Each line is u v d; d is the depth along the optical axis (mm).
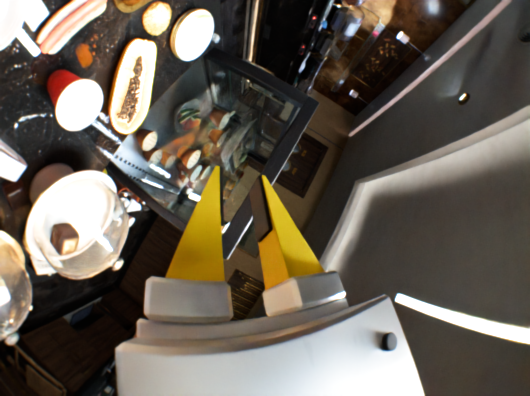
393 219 1616
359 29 2324
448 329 489
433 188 1296
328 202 2929
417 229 1245
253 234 2950
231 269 2728
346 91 3586
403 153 1673
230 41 2096
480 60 878
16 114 114
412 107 1867
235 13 1764
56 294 859
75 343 691
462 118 1006
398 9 1708
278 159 517
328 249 2117
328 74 3467
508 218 511
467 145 1056
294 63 2706
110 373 822
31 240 128
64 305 972
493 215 628
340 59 3014
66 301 1014
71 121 181
